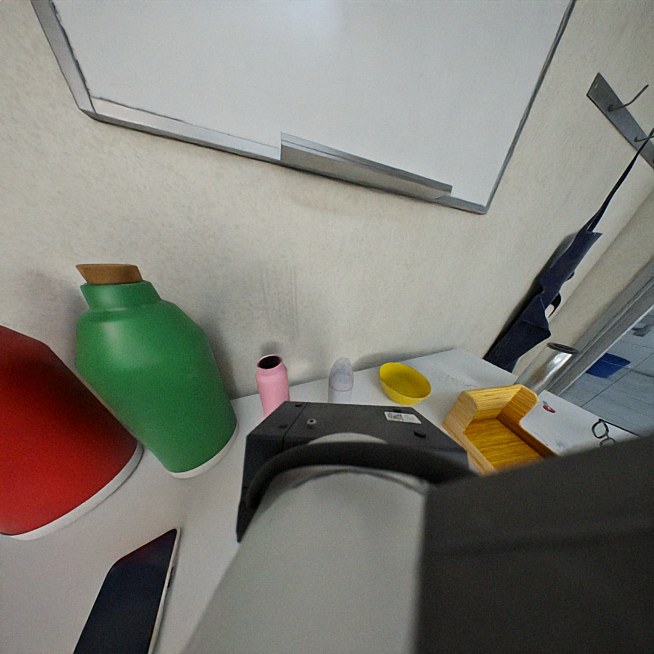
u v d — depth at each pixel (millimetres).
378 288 476
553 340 1139
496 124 369
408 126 311
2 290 236
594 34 367
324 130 272
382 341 591
